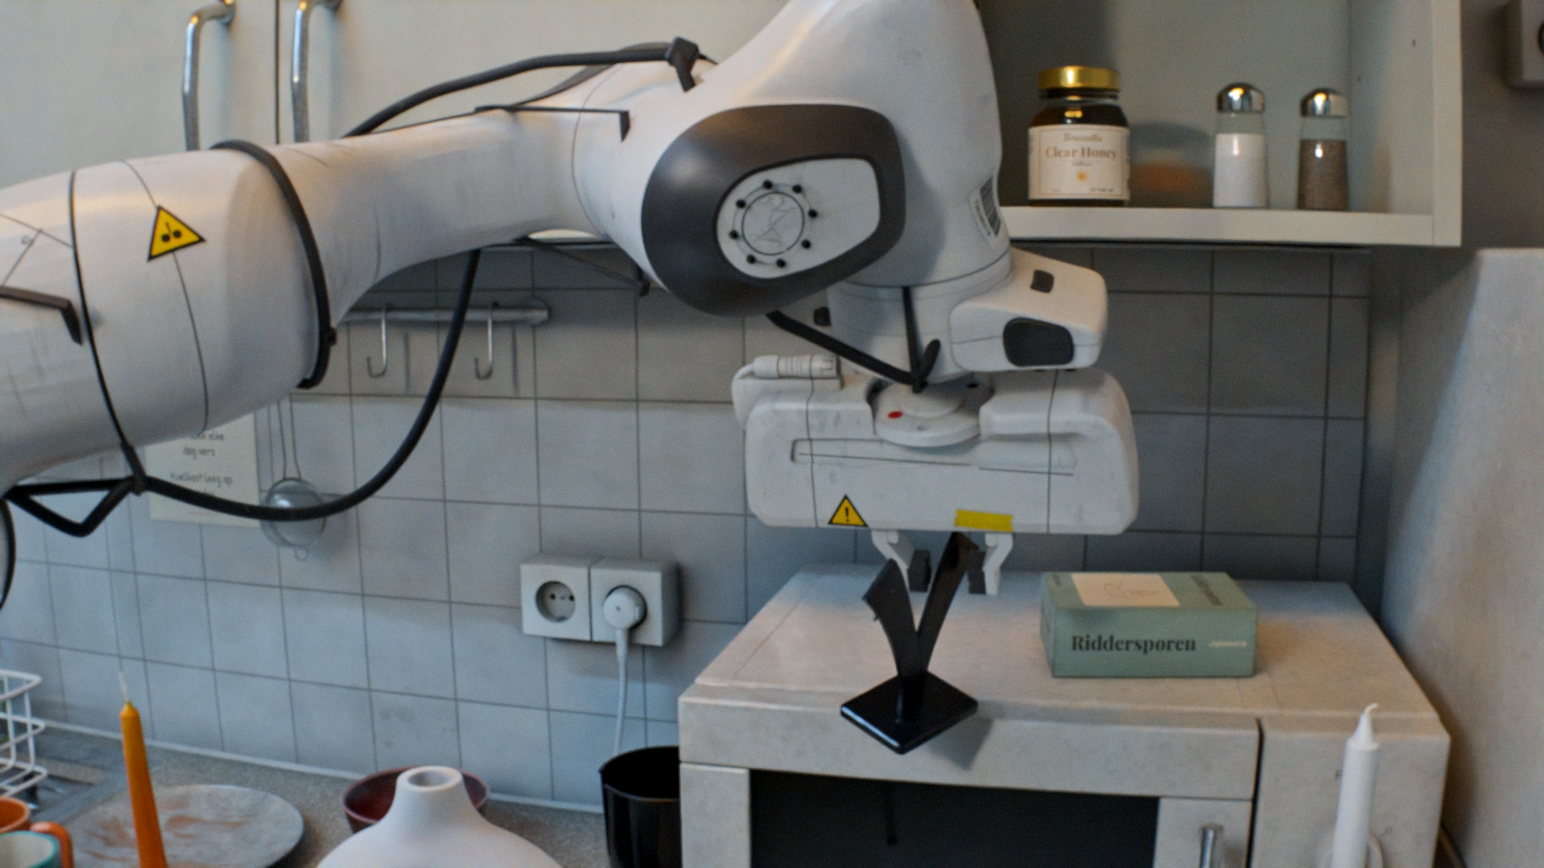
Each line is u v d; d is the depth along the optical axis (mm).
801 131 514
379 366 1251
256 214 460
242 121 891
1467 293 783
